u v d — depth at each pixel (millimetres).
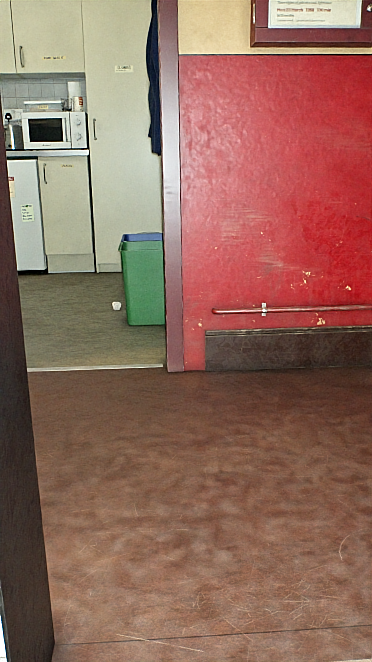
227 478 1585
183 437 1823
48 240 4418
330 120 2156
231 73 2088
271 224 2252
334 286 2340
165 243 2233
